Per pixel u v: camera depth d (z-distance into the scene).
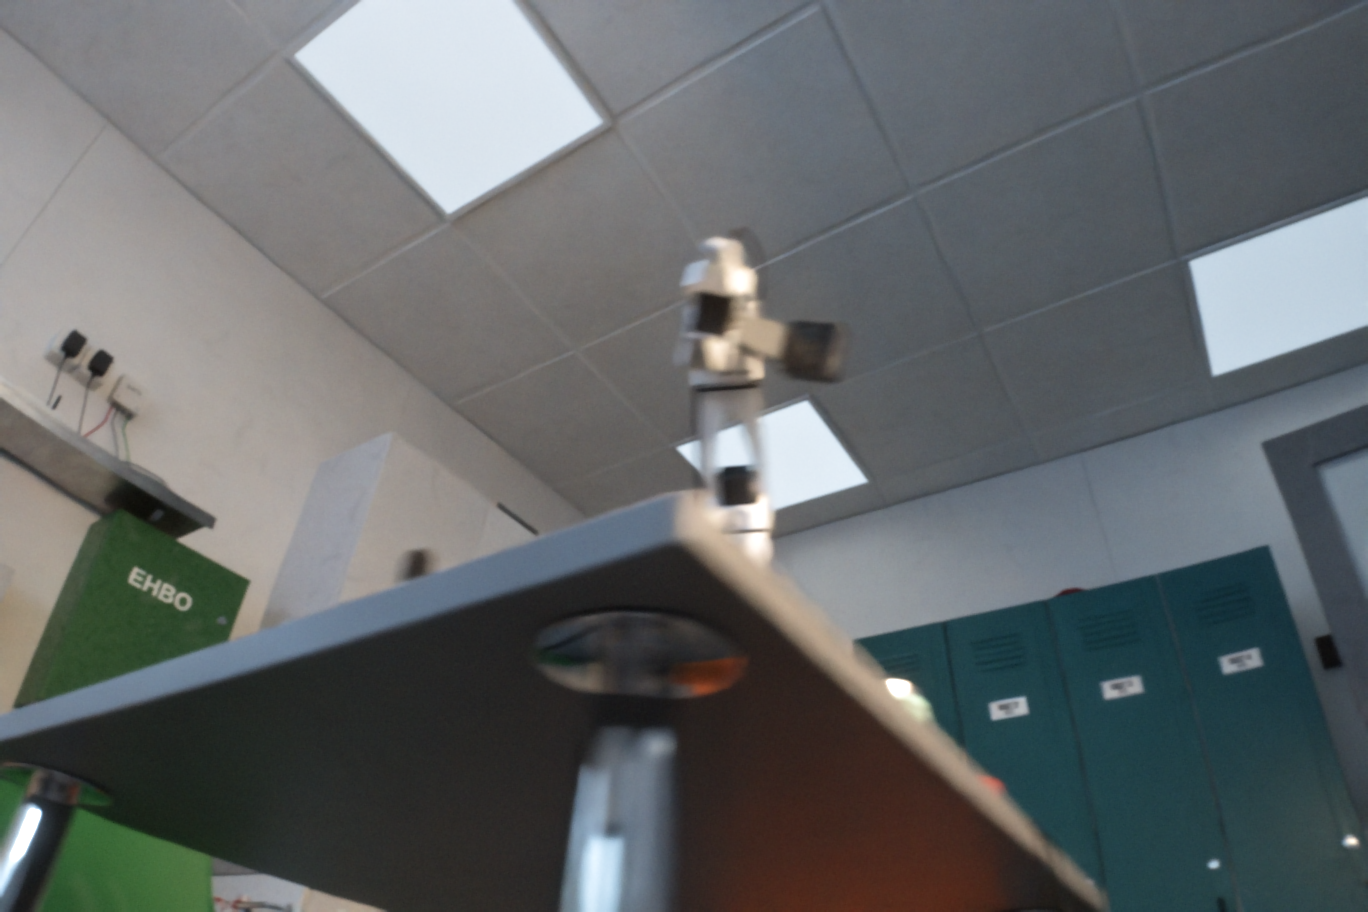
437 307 2.799
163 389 2.237
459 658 0.397
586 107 2.210
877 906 0.786
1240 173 2.255
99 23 2.055
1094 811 2.114
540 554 0.348
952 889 0.722
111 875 1.036
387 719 0.463
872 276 2.611
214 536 2.244
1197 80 2.059
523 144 2.302
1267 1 1.876
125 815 0.698
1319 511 2.151
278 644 0.421
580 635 0.364
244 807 0.629
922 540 3.390
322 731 0.483
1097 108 2.153
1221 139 2.181
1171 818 2.004
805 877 0.705
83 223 2.151
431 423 3.075
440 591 0.372
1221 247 2.439
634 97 2.195
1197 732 2.075
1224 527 2.786
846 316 2.742
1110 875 2.012
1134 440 3.132
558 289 2.710
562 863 0.706
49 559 1.856
